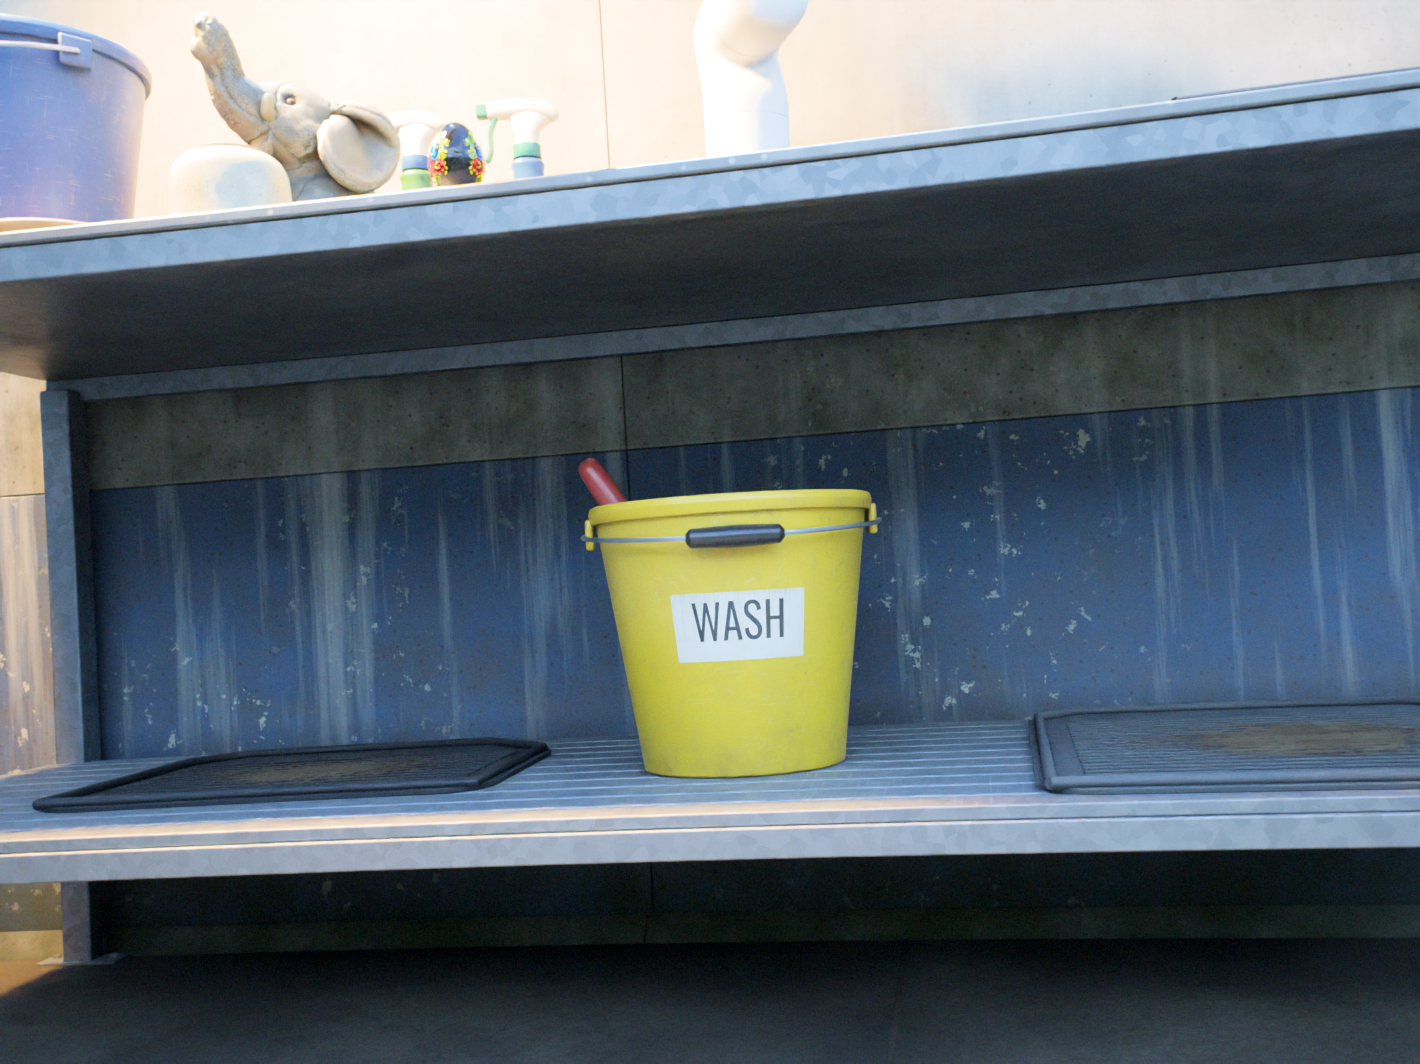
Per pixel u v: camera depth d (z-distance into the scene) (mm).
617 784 1359
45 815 1411
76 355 1798
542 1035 1466
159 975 1822
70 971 1878
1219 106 1089
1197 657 1728
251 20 1960
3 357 1786
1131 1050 1323
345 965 1805
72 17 2006
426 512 1904
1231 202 1374
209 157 1303
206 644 1955
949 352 1786
